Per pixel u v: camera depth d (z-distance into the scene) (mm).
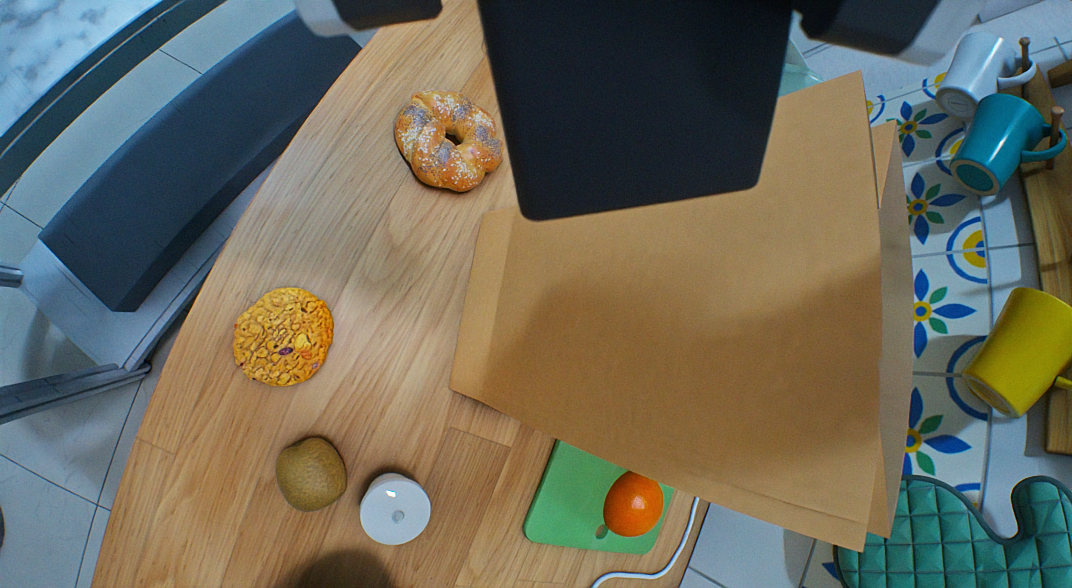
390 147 292
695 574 412
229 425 220
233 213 763
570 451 344
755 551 370
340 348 264
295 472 210
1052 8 251
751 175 50
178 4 235
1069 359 162
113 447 672
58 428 601
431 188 307
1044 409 198
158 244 606
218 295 224
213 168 667
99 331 594
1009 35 307
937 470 258
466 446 305
